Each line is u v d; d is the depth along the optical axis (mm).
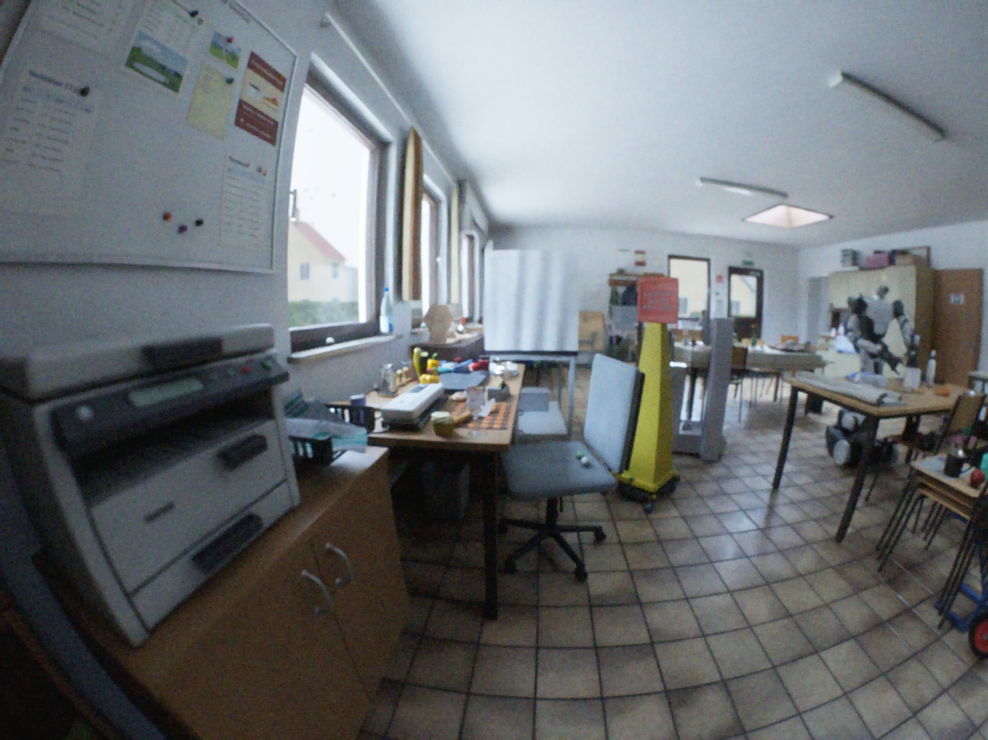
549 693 762
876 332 1760
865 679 457
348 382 1606
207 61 527
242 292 895
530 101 2077
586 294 6338
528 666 870
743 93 1557
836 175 2214
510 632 1018
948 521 895
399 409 1018
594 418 1533
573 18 1214
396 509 1824
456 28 1306
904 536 980
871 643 568
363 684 638
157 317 591
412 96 1952
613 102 2003
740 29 1020
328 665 521
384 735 592
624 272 6006
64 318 342
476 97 2023
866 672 478
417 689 765
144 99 397
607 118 2242
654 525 1625
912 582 702
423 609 1115
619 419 1285
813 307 5553
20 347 245
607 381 1428
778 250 5749
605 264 6212
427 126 2413
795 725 443
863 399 1119
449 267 3548
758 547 1298
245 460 437
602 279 6263
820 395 1454
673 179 3335
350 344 1550
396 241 2130
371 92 1519
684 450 2427
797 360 3011
